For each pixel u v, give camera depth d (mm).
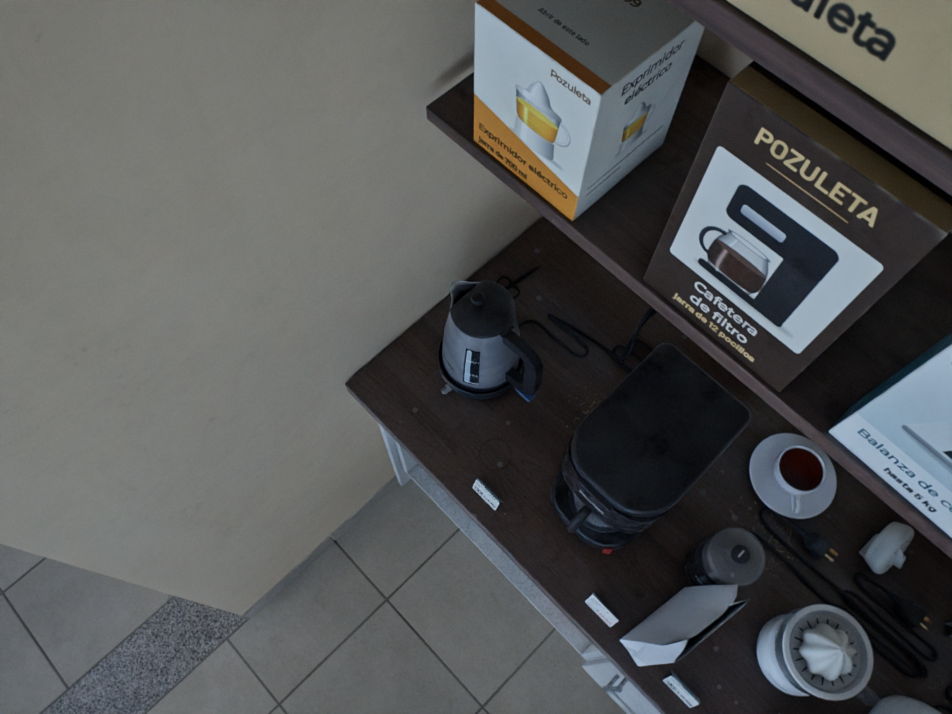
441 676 2087
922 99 478
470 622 2147
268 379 1238
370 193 1077
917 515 769
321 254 1093
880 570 1285
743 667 1268
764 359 801
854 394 823
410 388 1470
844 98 513
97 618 2134
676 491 1069
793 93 584
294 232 1005
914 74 471
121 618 2135
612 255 893
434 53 960
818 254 639
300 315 1171
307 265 1086
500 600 2174
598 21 757
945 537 760
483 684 2080
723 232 714
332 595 2172
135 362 944
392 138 1023
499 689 2076
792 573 1334
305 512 1861
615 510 1080
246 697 2056
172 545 1410
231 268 958
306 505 1829
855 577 1326
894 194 545
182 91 711
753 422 1452
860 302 639
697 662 1271
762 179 630
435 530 2254
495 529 1359
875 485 790
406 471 2148
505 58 790
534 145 861
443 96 991
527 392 1377
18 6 547
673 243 786
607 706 2061
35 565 2193
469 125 971
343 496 2004
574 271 1586
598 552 1345
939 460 697
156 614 2141
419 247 1313
